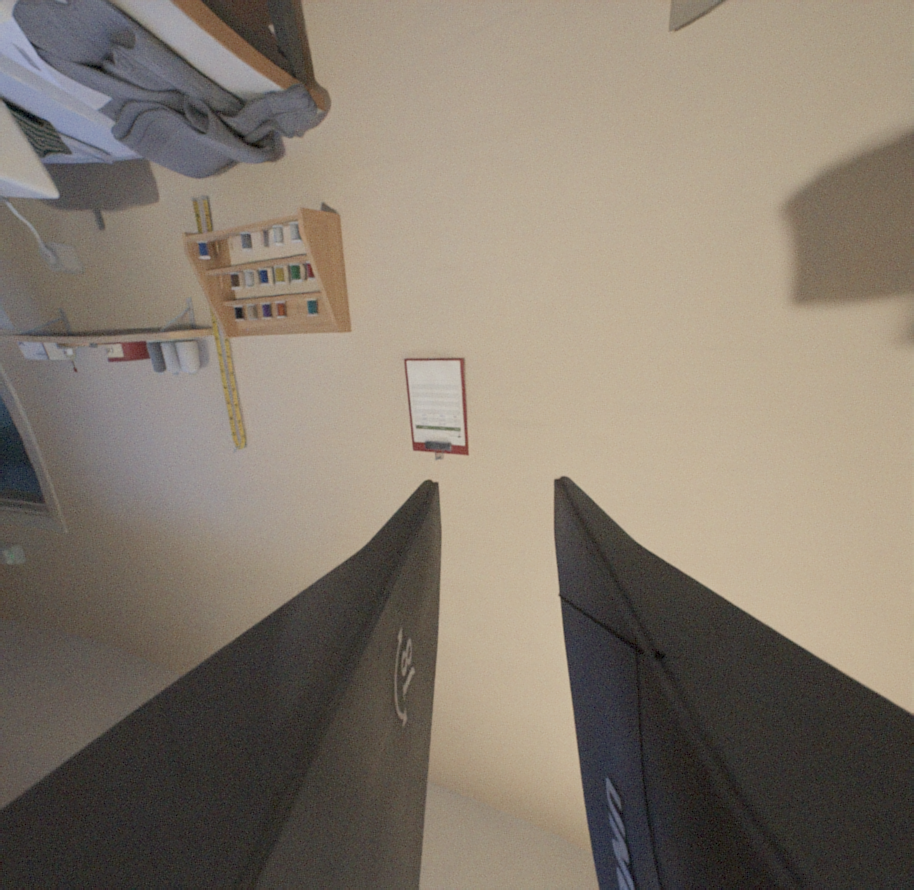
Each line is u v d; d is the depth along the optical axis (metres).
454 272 1.118
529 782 1.447
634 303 0.972
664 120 0.865
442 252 1.118
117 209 1.551
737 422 0.948
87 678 2.251
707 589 0.051
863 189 0.793
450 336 1.166
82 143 1.359
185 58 0.951
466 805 1.557
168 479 1.832
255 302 1.339
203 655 2.077
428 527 0.077
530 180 0.993
